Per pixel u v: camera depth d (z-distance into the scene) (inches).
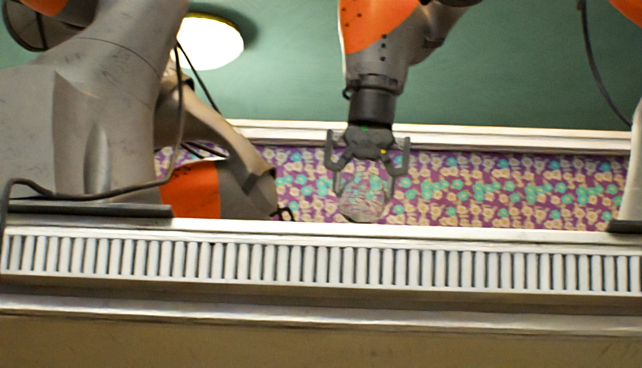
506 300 48.46
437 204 104.17
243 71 175.90
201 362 65.14
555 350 59.37
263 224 50.47
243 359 63.97
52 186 50.17
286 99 184.06
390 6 80.13
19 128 51.65
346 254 48.21
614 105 63.18
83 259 48.60
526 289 47.49
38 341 62.78
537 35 161.62
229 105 186.94
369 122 80.15
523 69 171.08
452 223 103.58
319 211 104.30
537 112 184.05
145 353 63.88
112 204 50.02
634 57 165.80
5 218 47.75
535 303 49.26
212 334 59.30
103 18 56.97
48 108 51.53
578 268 47.84
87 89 54.41
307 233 50.32
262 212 72.75
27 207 50.38
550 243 50.03
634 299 47.67
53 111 51.51
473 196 104.30
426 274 47.85
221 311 49.25
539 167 104.97
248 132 105.17
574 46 163.89
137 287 49.15
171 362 65.54
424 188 104.67
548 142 104.02
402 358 62.12
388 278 47.84
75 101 53.42
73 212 50.68
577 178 104.53
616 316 48.64
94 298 49.58
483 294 47.81
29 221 50.84
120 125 54.58
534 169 104.92
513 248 48.04
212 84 180.33
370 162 105.60
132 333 59.98
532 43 163.79
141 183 53.31
